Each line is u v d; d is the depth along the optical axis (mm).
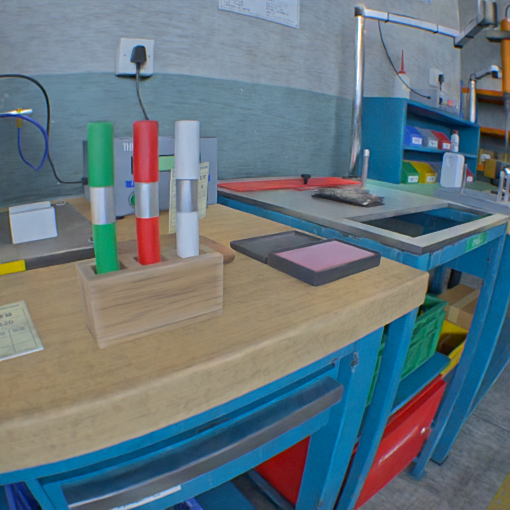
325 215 596
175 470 260
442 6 1490
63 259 374
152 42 743
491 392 1383
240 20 892
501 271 831
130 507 271
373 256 391
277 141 1094
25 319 254
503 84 712
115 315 230
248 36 923
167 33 788
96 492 224
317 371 392
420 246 450
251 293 328
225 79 926
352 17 1133
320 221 585
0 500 620
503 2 2890
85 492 221
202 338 253
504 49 674
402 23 1011
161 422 214
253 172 1074
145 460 266
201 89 895
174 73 837
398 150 1170
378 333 414
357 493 625
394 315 362
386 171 1226
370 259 389
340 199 726
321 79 1129
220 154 988
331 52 1122
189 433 297
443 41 1557
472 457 1036
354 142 1142
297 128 1127
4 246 380
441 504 862
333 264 366
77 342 235
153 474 253
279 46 994
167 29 784
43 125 686
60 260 372
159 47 790
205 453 281
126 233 500
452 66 1666
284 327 272
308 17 1022
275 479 899
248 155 1045
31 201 719
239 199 751
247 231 528
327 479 475
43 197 735
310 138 1173
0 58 565
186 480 270
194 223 262
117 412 191
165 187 597
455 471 990
